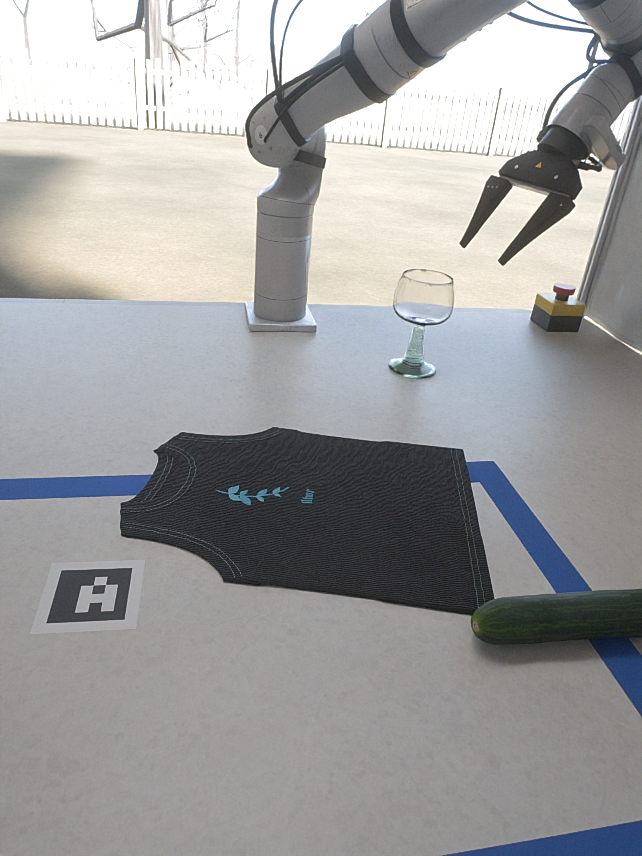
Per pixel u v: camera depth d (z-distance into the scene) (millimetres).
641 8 737
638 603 486
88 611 478
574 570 570
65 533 554
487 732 417
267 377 873
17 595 486
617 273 1160
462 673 459
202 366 886
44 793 357
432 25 685
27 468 635
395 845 349
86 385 805
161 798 361
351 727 412
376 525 599
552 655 481
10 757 373
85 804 354
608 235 1163
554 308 1127
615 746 416
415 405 837
